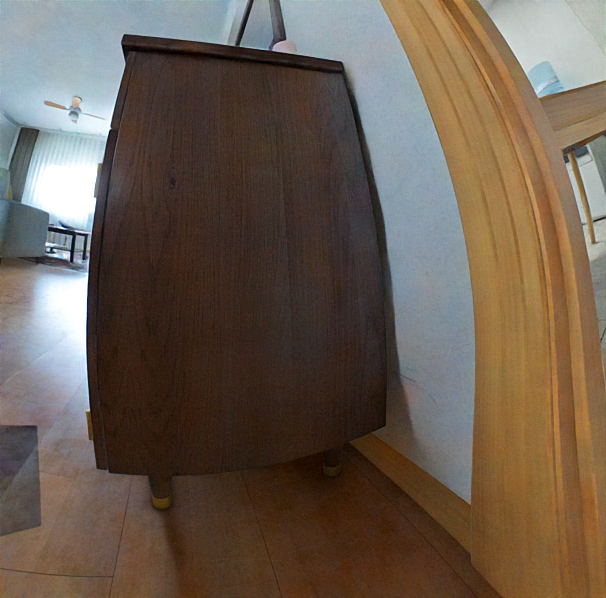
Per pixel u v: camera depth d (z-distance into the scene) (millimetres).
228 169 372
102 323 222
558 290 104
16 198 3945
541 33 1633
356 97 510
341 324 276
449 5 306
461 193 237
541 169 179
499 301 145
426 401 161
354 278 317
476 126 235
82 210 4362
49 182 4425
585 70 1175
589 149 942
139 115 384
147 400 175
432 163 306
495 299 150
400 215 345
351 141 446
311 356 245
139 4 2425
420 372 198
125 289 254
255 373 223
